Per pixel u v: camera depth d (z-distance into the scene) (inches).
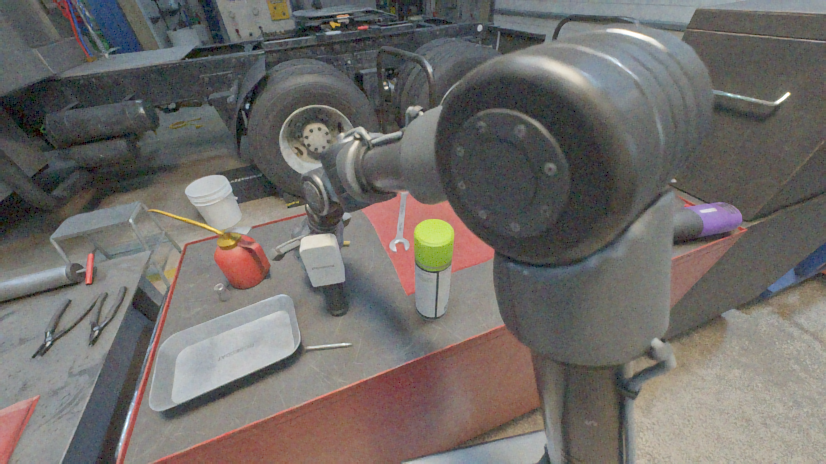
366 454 29.53
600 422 8.11
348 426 23.22
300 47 99.83
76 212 108.94
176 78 94.02
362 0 210.08
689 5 111.67
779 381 50.86
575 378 7.72
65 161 146.05
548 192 4.99
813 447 43.94
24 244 96.16
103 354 25.38
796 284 65.01
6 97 83.85
